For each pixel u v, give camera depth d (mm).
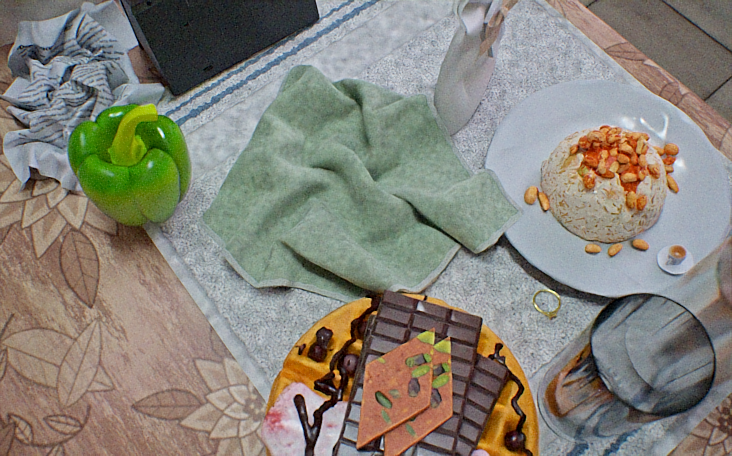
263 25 589
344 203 545
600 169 491
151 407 487
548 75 597
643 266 511
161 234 538
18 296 522
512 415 451
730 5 1621
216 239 533
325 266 498
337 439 437
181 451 474
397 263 522
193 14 545
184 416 484
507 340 500
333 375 460
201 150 569
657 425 474
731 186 550
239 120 581
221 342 506
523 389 456
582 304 511
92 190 461
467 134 573
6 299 521
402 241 530
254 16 578
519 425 450
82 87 561
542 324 505
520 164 549
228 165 563
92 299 520
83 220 548
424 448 403
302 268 521
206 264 527
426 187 540
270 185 531
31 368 499
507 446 446
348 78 565
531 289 516
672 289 421
